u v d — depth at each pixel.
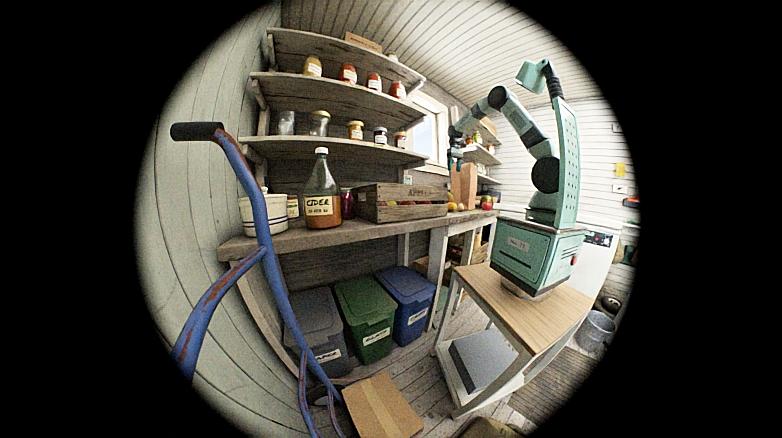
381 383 0.407
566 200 0.170
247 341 0.239
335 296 0.903
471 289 0.398
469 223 0.772
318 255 0.798
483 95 1.037
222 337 0.156
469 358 0.440
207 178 0.196
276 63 0.357
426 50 0.617
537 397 0.221
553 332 0.156
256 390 0.159
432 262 0.768
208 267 0.186
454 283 0.518
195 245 0.155
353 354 0.687
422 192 0.518
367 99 0.534
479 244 1.140
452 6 0.240
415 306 0.664
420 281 0.779
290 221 0.521
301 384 0.158
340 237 0.363
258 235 0.172
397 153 0.647
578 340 0.346
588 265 0.454
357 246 0.927
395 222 0.482
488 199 1.001
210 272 0.189
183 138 0.075
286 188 0.639
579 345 0.320
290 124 0.568
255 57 0.235
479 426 0.205
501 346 0.450
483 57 0.562
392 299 0.644
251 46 0.178
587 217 0.465
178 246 0.109
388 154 0.665
